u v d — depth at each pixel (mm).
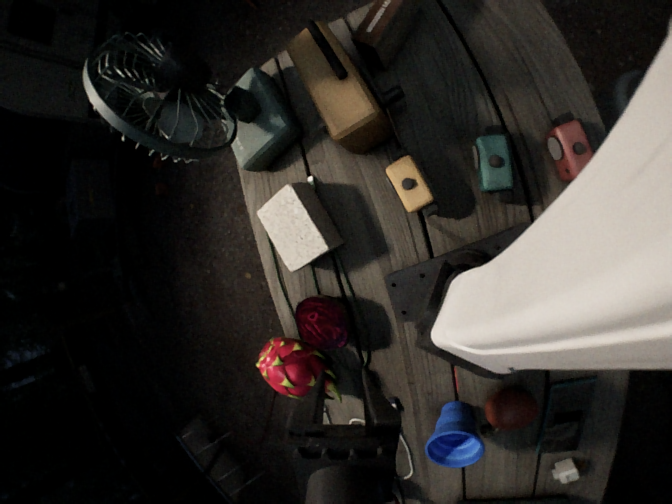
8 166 1100
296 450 138
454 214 278
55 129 1110
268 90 313
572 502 210
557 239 57
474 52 230
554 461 230
